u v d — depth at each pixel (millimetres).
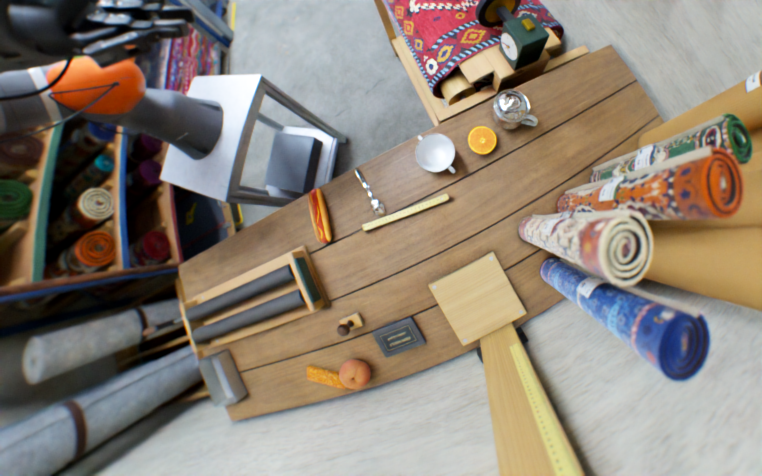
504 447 188
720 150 189
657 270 302
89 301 560
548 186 628
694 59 502
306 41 1753
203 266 544
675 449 119
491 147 625
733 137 226
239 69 1705
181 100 529
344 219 604
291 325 515
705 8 408
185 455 285
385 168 642
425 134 667
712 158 188
